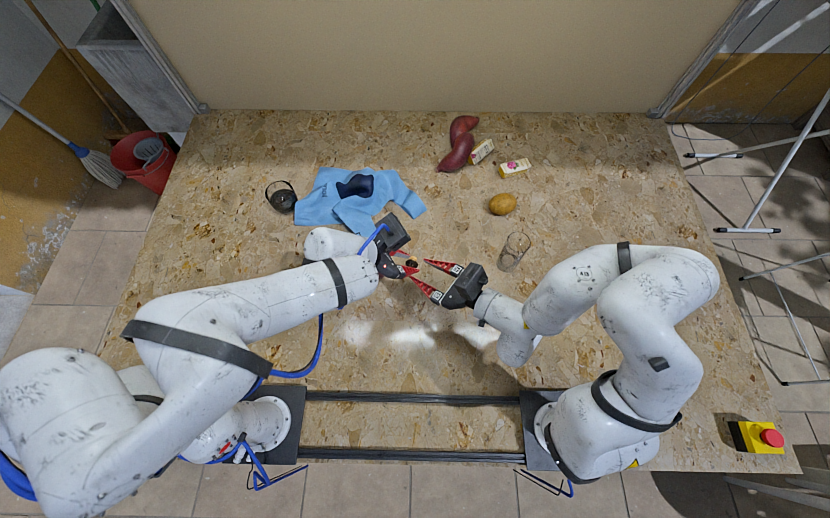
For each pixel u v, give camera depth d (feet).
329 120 4.268
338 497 4.588
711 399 2.883
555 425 1.820
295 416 2.766
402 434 2.784
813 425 4.920
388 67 3.793
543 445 2.640
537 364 3.011
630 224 3.603
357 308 3.232
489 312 2.314
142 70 4.384
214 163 3.988
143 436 0.967
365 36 3.486
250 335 1.365
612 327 1.347
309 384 2.951
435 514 4.501
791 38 5.751
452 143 3.958
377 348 3.078
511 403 2.817
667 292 1.306
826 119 6.735
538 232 3.569
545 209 3.688
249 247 3.513
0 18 5.296
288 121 4.265
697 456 2.707
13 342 5.492
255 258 3.460
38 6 5.506
